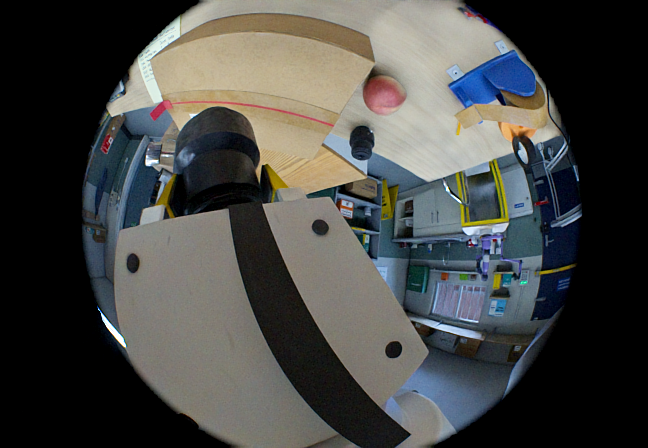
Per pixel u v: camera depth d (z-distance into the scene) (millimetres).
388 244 2593
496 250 1244
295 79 122
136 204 1209
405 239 2316
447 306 3378
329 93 141
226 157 66
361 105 293
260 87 129
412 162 470
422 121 292
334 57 94
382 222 2603
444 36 71
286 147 257
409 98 241
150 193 1725
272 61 96
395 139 384
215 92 120
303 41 76
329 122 189
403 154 441
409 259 2780
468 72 113
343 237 58
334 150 639
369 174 2292
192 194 54
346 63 100
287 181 977
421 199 2200
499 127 180
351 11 79
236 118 73
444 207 1787
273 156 690
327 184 954
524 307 525
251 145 82
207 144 59
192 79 84
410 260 2757
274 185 81
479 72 94
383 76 184
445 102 213
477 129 235
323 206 65
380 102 209
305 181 948
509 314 718
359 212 2436
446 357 1190
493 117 128
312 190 1086
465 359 938
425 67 155
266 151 648
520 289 710
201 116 58
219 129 61
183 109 128
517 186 928
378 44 139
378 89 191
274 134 221
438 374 886
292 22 74
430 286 2176
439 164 437
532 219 746
